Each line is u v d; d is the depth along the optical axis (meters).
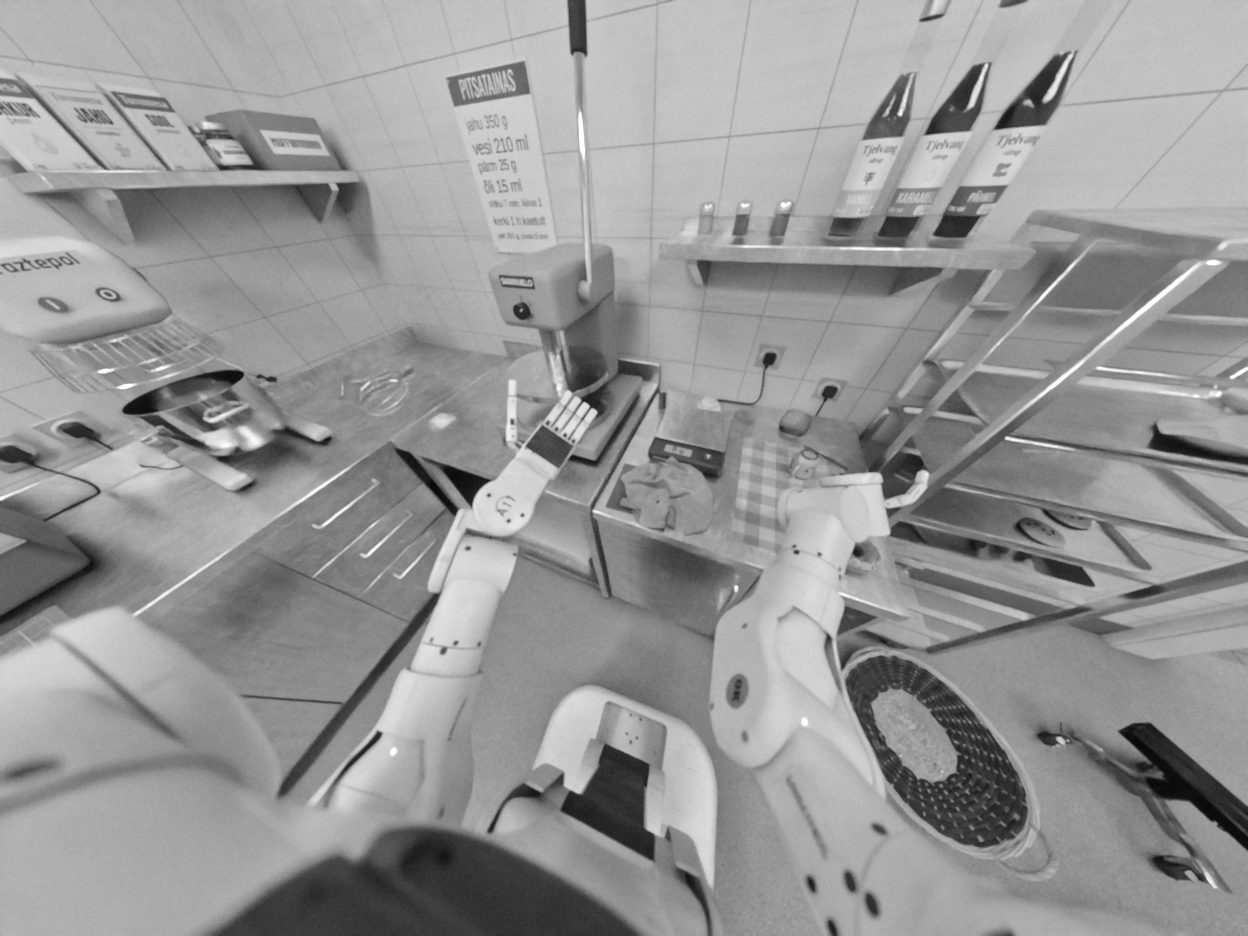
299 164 0.957
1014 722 1.063
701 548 0.690
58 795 0.064
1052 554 0.682
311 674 0.969
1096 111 0.500
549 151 0.831
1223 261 0.327
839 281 0.783
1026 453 0.719
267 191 1.045
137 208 0.838
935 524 0.751
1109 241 0.582
